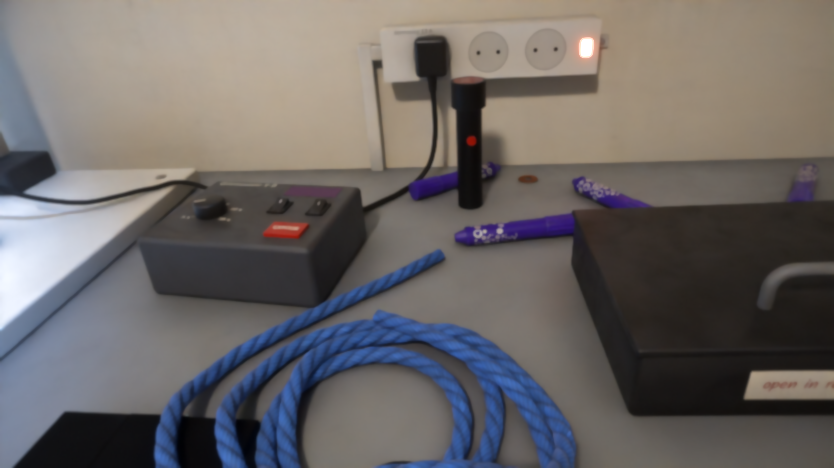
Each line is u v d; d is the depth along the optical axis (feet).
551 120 2.128
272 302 1.430
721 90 2.023
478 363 1.103
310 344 1.251
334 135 2.234
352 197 1.592
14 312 1.351
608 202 1.788
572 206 1.850
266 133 2.256
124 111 2.265
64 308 1.484
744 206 1.414
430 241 1.693
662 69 2.005
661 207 1.437
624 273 1.174
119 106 2.257
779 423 1.015
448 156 2.234
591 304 1.303
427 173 2.187
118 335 1.364
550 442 0.961
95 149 2.359
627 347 1.037
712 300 1.074
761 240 1.262
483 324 1.316
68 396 1.185
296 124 2.226
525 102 2.104
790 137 2.083
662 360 0.975
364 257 1.630
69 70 2.203
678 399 1.017
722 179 1.971
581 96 2.075
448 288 1.460
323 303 1.367
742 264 1.179
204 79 2.171
